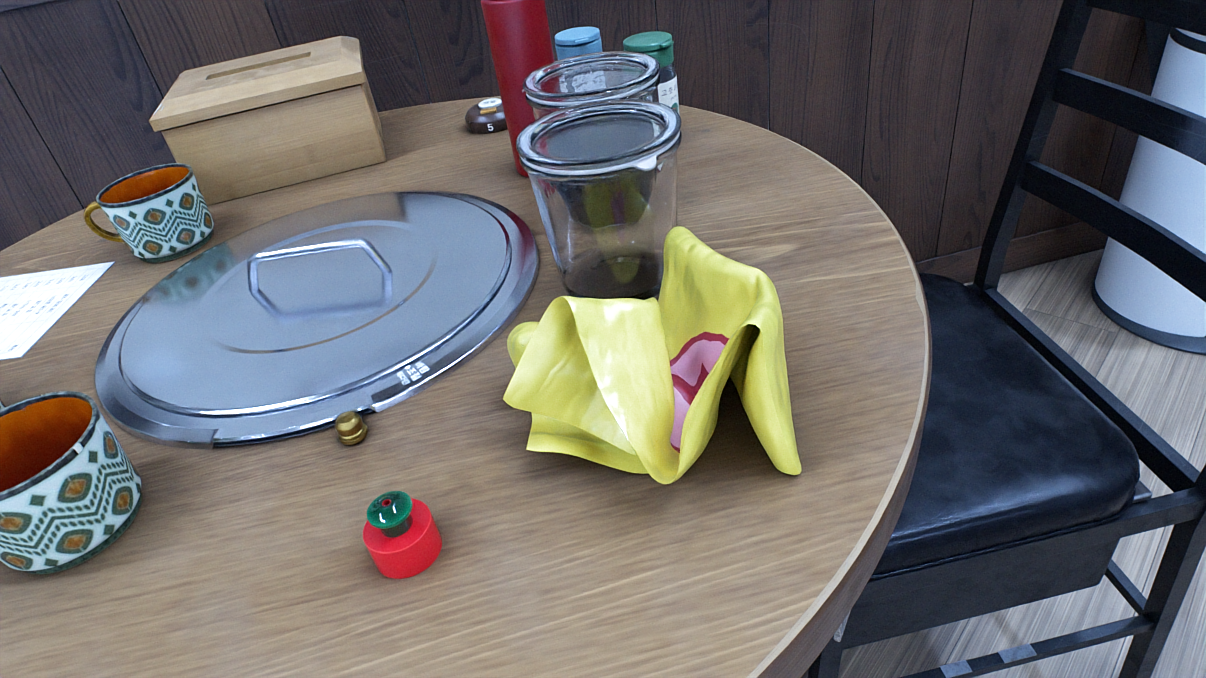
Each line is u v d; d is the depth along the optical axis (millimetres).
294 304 563
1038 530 675
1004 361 815
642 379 381
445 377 485
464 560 365
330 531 391
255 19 1102
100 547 399
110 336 576
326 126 769
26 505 360
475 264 573
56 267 710
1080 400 755
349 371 483
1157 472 761
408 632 336
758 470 385
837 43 1321
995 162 1543
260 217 735
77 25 1055
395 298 550
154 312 583
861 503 359
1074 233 1697
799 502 365
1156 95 1336
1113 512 682
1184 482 727
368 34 1148
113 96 1118
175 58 1108
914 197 1549
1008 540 676
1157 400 1345
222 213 757
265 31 1114
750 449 398
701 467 392
